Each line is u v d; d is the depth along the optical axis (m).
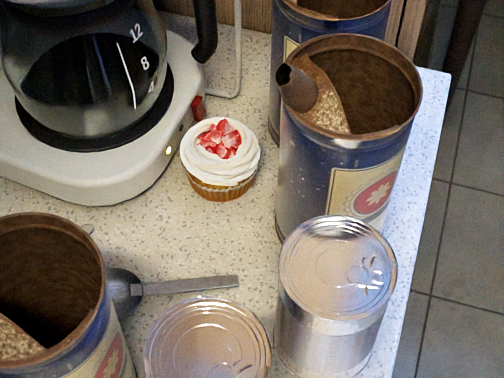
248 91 0.703
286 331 0.505
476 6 1.554
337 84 0.550
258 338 0.447
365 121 0.574
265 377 0.433
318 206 0.528
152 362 0.437
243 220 0.622
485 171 1.795
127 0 0.537
